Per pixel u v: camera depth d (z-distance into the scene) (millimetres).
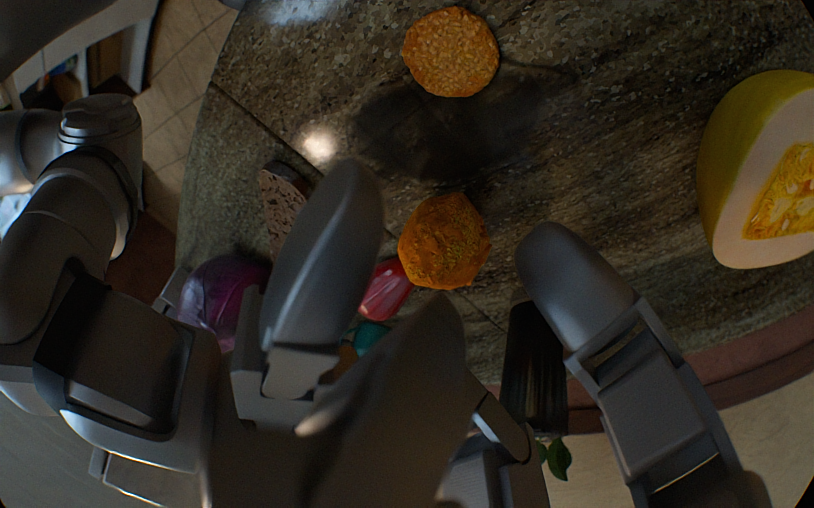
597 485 179
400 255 192
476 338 417
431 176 198
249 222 307
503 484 56
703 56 64
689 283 203
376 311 275
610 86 109
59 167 55
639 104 109
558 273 59
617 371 50
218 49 877
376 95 156
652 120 112
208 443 60
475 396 78
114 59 706
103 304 54
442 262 169
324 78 152
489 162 177
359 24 120
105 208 81
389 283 262
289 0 109
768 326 103
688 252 174
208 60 923
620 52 91
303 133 190
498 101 141
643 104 107
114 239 91
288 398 58
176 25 747
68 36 254
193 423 57
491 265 266
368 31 123
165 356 67
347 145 192
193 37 814
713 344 154
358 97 159
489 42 110
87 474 540
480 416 71
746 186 55
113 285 1745
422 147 180
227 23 773
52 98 497
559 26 95
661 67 85
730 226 73
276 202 247
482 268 274
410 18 113
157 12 654
